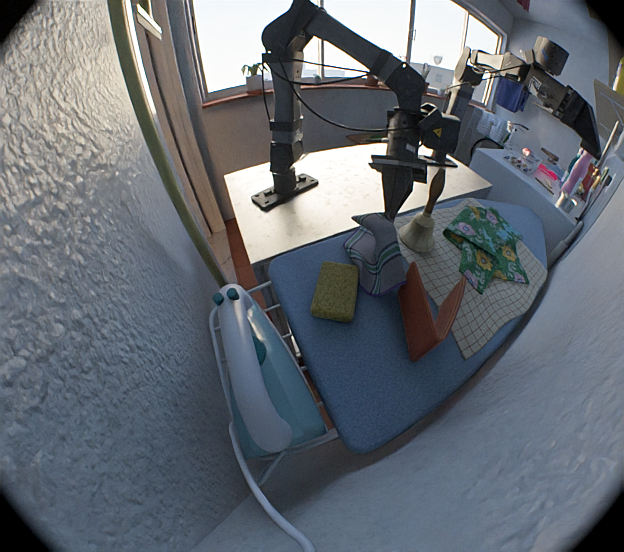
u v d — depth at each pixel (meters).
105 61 0.139
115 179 0.207
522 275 0.342
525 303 0.304
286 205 0.526
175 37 0.661
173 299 0.328
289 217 0.495
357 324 0.309
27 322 0.055
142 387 0.159
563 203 0.415
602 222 0.189
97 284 0.144
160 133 0.427
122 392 0.127
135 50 0.230
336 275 0.338
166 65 0.712
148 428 0.135
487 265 0.359
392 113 0.323
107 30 0.112
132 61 0.135
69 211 0.115
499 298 0.317
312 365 0.275
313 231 0.463
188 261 0.486
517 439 0.071
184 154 1.187
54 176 0.092
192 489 0.133
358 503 0.115
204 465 0.182
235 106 1.193
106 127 0.178
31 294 0.063
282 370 0.222
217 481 0.182
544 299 0.304
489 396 0.171
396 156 0.318
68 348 0.087
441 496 0.072
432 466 0.117
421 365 0.264
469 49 0.311
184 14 0.567
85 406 0.080
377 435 0.212
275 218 0.495
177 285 0.368
